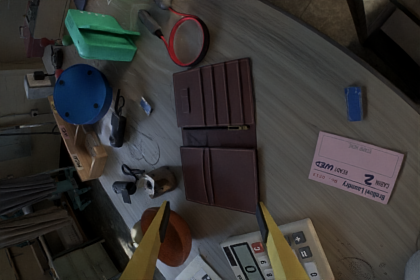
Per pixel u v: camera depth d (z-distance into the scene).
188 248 0.371
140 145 0.480
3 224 1.184
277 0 1.122
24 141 2.616
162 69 0.405
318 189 0.266
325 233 0.265
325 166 0.256
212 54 0.334
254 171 0.314
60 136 3.118
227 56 0.319
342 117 0.238
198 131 0.373
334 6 0.950
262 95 0.296
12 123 2.374
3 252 2.510
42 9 0.597
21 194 1.566
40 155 3.036
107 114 0.554
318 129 0.258
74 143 0.638
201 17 0.336
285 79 0.274
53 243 3.110
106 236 3.032
